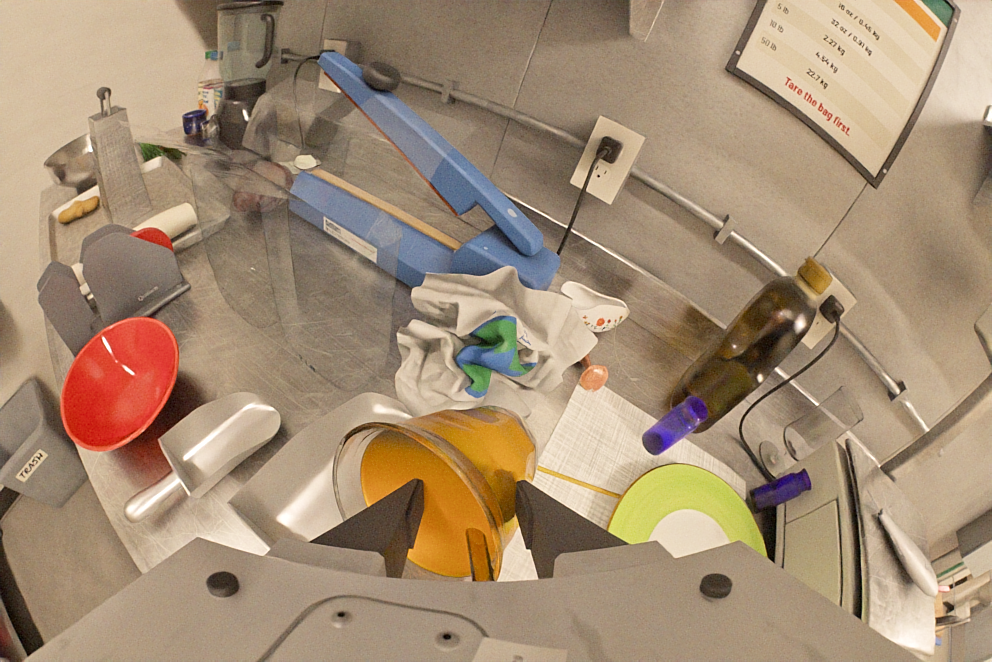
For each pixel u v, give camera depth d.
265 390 0.308
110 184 0.301
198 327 0.321
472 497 0.122
